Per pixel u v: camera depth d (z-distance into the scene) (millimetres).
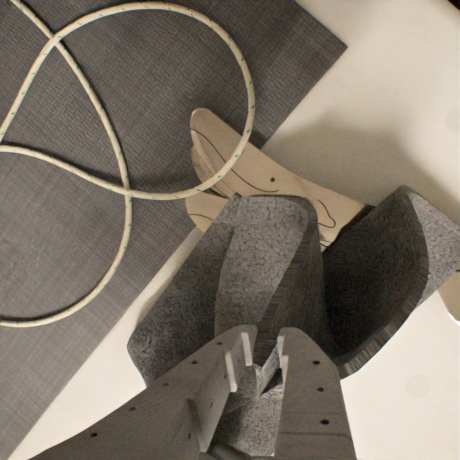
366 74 185
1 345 235
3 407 243
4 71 203
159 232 210
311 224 158
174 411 85
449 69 180
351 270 184
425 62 181
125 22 192
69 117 204
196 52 191
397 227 162
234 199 190
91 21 193
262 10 184
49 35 194
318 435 76
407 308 132
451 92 182
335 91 189
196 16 185
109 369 231
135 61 195
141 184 206
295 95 189
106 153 205
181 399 89
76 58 198
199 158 196
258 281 185
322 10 182
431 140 187
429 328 204
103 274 218
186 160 201
